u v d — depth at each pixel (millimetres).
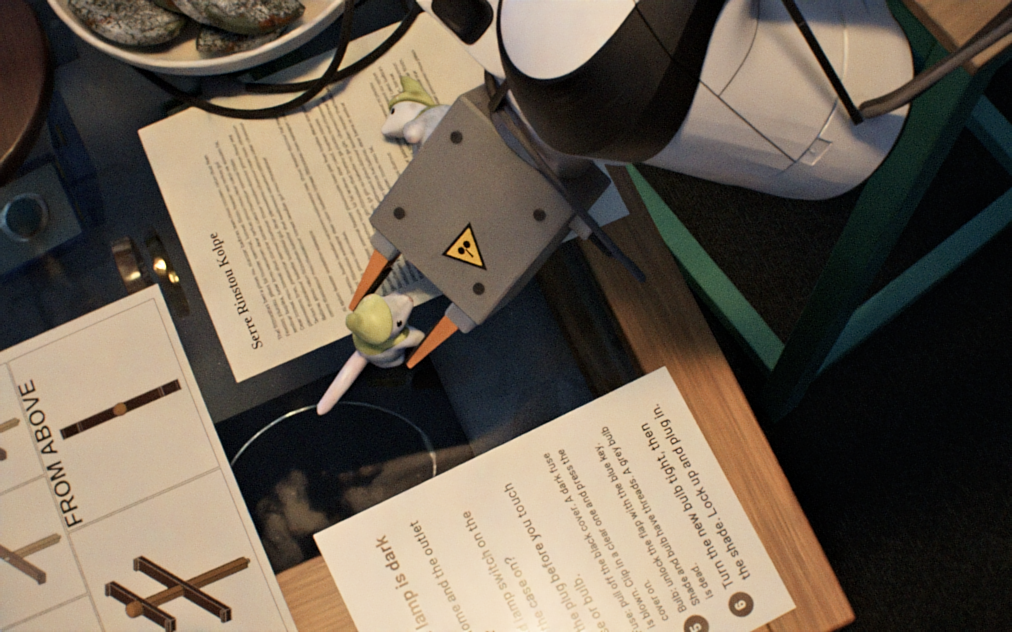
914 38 998
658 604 792
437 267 765
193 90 1244
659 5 518
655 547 802
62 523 811
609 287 851
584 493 812
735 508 808
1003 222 1734
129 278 1051
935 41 978
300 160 878
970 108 1039
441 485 815
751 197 1895
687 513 808
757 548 801
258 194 872
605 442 821
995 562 1741
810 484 1776
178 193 873
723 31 531
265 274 856
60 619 794
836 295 1384
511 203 734
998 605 1724
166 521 811
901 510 1764
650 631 788
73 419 830
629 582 797
